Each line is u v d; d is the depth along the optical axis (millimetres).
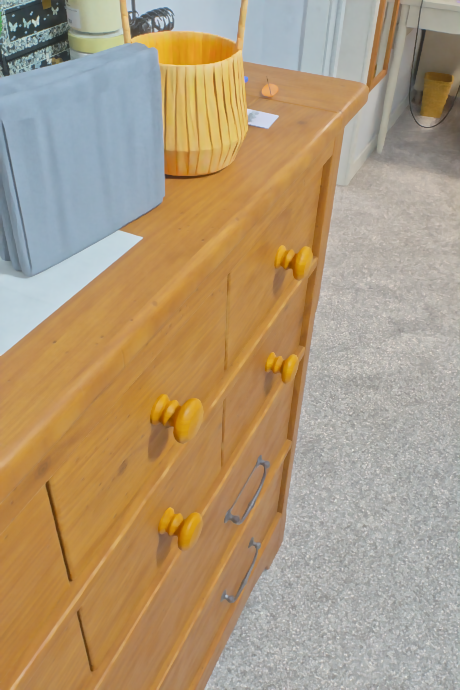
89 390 441
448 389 2078
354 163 3175
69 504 541
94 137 508
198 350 708
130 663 827
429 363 2173
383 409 2001
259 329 895
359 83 912
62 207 512
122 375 534
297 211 895
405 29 3067
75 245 543
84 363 447
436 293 2487
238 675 1381
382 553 1616
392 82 3219
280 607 1500
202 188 653
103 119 508
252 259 781
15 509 447
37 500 492
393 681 1381
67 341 465
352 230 2837
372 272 2586
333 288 2493
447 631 1468
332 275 2562
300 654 1419
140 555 738
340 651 1426
